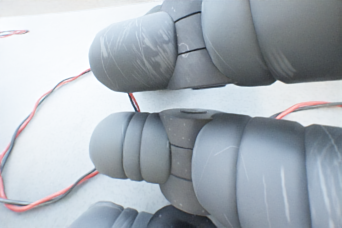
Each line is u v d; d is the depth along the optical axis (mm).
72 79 94
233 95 64
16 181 63
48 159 65
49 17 185
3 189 61
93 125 71
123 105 74
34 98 93
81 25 149
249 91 63
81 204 52
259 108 58
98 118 73
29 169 64
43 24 174
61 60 115
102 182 54
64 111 81
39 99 87
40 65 117
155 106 69
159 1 142
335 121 50
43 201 53
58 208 53
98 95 82
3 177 65
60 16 179
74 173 59
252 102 60
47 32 157
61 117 79
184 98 68
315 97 56
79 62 108
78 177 57
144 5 144
